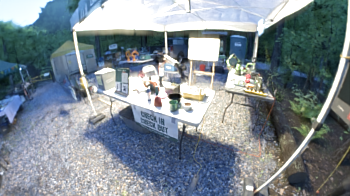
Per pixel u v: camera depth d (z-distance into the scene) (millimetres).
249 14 1929
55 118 2074
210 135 1717
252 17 1979
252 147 1385
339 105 170
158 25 3233
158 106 1131
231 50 6723
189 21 3035
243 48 6238
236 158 1266
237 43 6280
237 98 2832
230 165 1187
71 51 5190
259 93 1276
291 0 554
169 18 3056
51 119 2012
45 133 1543
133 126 1813
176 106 1035
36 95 3938
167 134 1126
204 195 905
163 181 1081
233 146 1459
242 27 2420
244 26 2377
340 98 167
